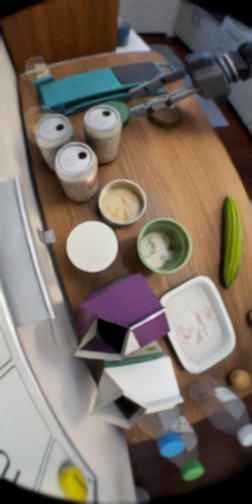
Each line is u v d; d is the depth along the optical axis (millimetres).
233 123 1494
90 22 381
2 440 73
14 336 149
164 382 200
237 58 255
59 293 410
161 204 443
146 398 189
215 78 283
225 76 276
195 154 463
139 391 194
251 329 421
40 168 440
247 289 432
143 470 1110
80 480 96
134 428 381
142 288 218
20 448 81
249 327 422
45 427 123
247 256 441
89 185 364
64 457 118
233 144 1462
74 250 327
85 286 416
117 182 418
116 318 199
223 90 305
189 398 396
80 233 331
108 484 168
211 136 474
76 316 408
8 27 307
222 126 1479
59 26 367
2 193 173
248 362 411
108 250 330
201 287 421
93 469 165
